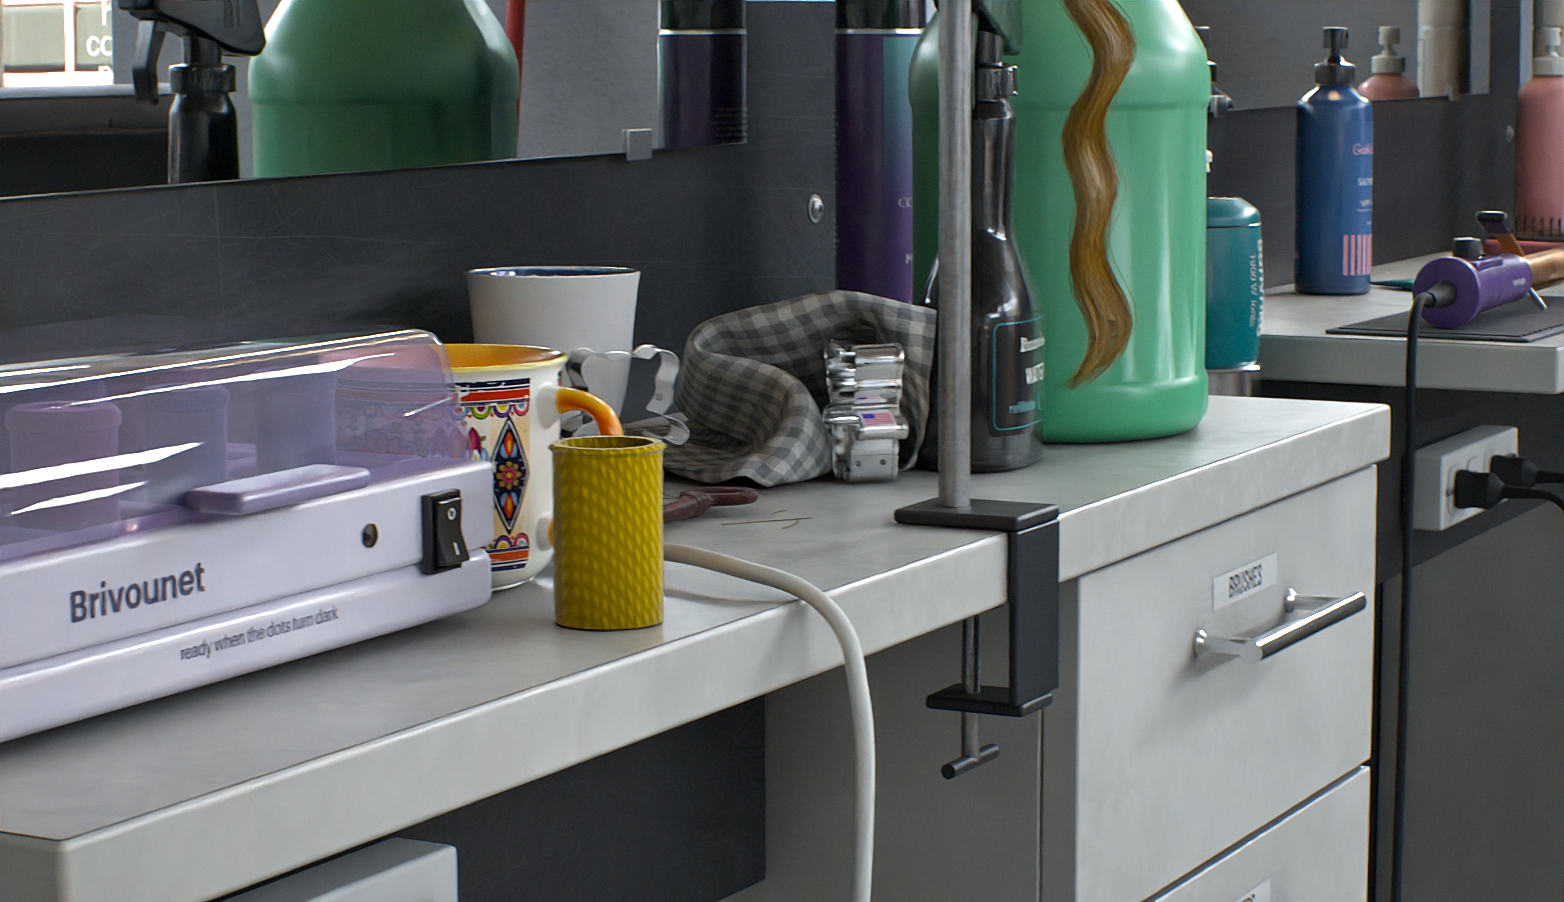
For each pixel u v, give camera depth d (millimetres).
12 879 857
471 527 1151
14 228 1313
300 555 1064
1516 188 3008
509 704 1034
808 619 1209
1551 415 2719
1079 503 1442
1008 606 1466
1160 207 1634
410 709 1015
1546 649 2835
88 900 858
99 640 978
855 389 1487
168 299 1402
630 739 1101
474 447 1195
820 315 1517
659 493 1152
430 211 1572
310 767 943
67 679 965
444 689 1045
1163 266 1639
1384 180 2847
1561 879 2851
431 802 998
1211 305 2128
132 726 990
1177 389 1652
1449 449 2383
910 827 1502
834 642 1229
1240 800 1650
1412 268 2798
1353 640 1794
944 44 1367
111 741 969
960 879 1493
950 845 1493
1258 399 1833
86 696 973
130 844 872
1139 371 1637
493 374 1193
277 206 1466
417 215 1562
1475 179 3091
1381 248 2849
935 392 1535
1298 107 2523
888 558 1297
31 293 1324
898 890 1508
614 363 1519
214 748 960
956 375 1382
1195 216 1658
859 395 1489
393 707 1018
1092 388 1630
